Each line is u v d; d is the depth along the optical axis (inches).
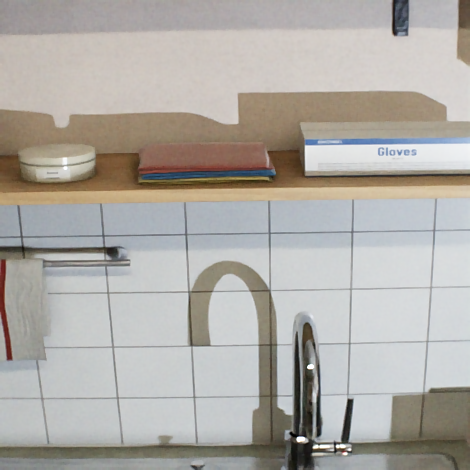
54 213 59.92
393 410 65.32
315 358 52.14
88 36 56.28
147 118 58.14
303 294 62.06
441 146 52.22
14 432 65.77
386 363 63.97
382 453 64.77
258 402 64.97
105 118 58.11
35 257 60.99
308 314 55.00
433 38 56.47
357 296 62.15
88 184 52.15
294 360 59.39
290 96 57.72
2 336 60.58
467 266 61.46
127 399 64.82
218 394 64.72
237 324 62.80
